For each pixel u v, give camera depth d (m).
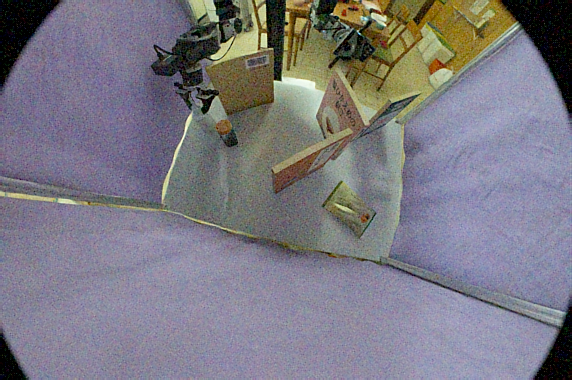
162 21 0.181
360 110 0.302
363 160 0.547
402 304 0.175
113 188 0.292
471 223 0.228
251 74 0.381
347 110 0.341
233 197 0.530
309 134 0.547
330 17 0.264
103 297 0.057
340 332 0.107
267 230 0.527
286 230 0.529
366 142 0.551
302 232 0.529
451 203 0.302
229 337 0.077
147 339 0.050
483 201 0.199
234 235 0.464
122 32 0.119
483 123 0.180
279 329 0.106
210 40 0.255
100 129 0.203
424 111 0.419
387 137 0.556
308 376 0.063
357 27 0.638
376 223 0.537
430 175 0.395
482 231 0.191
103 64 0.128
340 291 0.196
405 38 1.486
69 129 0.128
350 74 1.360
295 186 0.536
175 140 0.505
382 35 0.620
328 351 0.086
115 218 0.221
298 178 0.489
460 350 0.055
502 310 0.084
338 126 0.416
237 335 0.082
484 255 0.172
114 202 0.285
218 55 1.340
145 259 0.145
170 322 0.070
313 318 0.133
